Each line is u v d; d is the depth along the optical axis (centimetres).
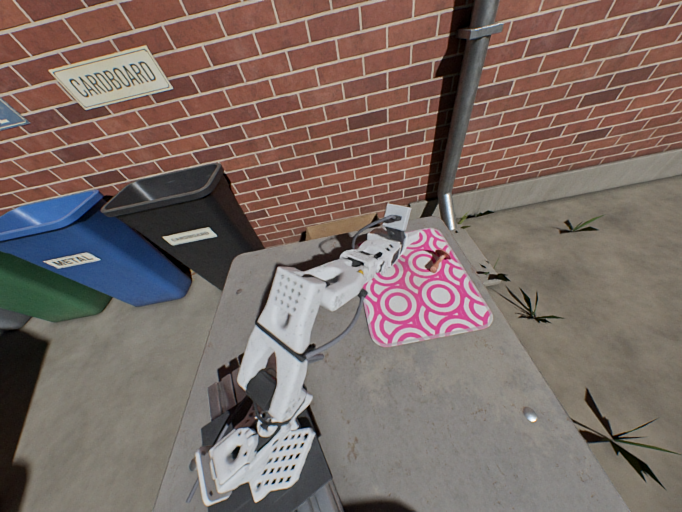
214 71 85.6
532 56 93.4
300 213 142.5
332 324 43.5
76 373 127.9
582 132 122.1
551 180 142.2
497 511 25.2
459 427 30.4
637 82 105.8
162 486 31.5
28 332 155.6
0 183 107.8
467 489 26.6
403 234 35.3
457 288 43.8
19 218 111.0
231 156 110.5
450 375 34.6
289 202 135.1
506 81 99.3
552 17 84.8
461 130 103.1
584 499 24.7
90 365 129.9
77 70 80.9
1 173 104.5
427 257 50.0
